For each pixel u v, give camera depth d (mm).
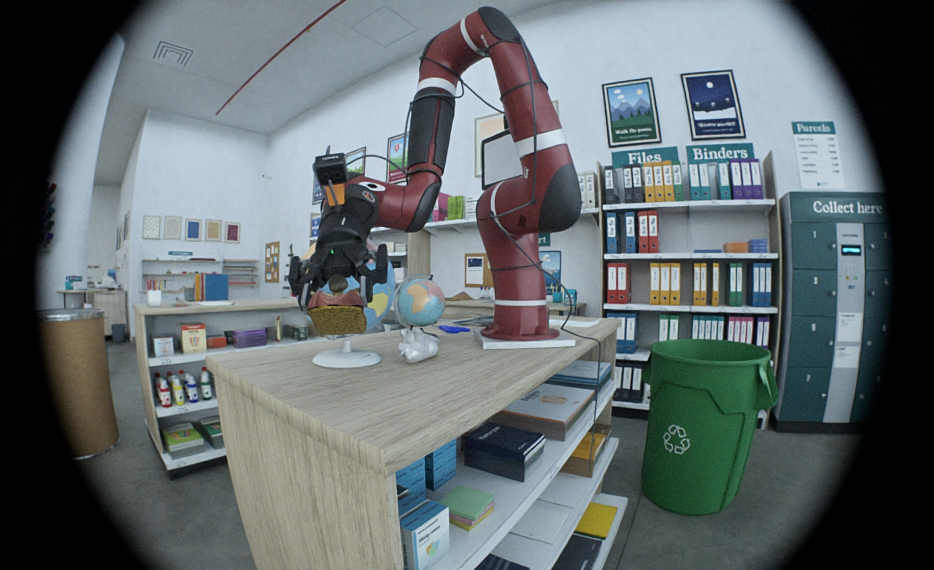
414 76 4289
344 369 615
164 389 1475
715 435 1229
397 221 643
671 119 2647
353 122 4964
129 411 2054
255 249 6633
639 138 2816
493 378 580
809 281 1743
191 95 4416
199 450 1545
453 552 459
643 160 2806
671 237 2676
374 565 355
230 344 2027
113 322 4471
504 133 942
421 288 913
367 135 4772
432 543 426
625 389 2595
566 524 838
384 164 4563
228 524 1171
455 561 438
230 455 615
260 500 541
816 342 1703
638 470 1771
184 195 5273
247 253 6481
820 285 1693
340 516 386
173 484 1343
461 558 445
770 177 2023
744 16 2118
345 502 376
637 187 2541
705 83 2428
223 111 5218
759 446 1742
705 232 2512
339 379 550
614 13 2828
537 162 676
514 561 702
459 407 443
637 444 2108
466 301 3371
